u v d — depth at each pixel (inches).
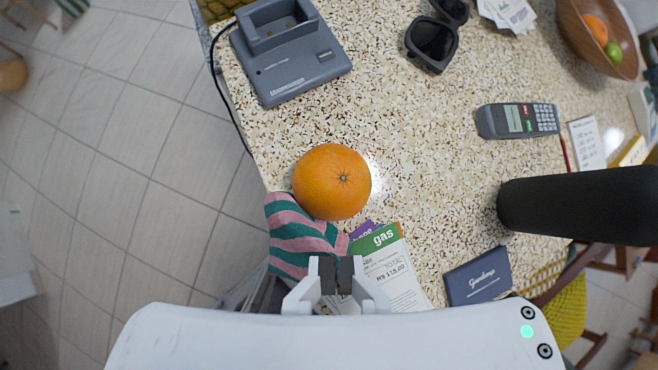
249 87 11.13
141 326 3.73
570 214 7.51
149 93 46.99
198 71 48.45
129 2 46.61
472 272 11.42
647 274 66.36
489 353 3.32
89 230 44.09
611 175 6.03
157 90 47.24
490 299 11.51
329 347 3.70
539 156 12.89
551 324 33.24
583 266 31.78
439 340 3.66
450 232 11.95
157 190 46.63
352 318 4.19
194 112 48.11
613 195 5.70
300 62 10.64
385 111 11.80
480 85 12.55
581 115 13.69
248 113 11.08
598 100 14.17
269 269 15.64
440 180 11.99
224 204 48.19
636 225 4.82
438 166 12.00
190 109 48.03
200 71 48.50
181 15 48.28
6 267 31.98
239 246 48.20
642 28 15.01
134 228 45.64
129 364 3.02
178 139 47.54
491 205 12.30
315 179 8.55
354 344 3.74
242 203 48.61
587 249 32.24
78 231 43.64
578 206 7.13
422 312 4.20
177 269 46.46
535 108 11.80
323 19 10.93
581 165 13.10
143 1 47.12
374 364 3.43
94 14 45.20
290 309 4.66
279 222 9.03
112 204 45.16
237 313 4.27
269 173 11.09
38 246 41.53
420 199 11.83
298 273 9.41
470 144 12.28
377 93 11.80
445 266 11.86
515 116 11.61
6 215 36.01
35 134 42.36
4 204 36.03
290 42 10.63
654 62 42.55
